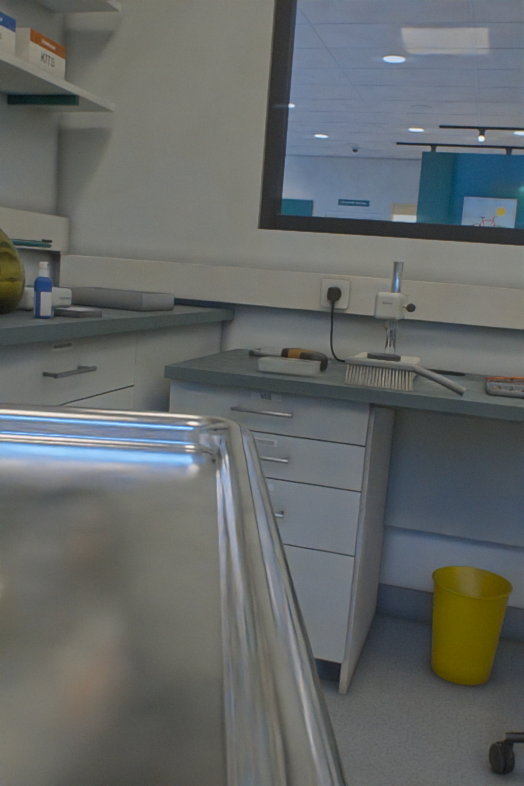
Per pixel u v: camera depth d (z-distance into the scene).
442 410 1.660
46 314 1.469
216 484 0.336
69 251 2.502
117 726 0.156
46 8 2.300
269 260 2.313
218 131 2.306
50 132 2.405
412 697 1.883
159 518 0.287
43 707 0.160
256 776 0.124
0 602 0.207
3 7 2.107
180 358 2.081
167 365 1.841
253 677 0.152
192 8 2.279
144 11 2.323
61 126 2.453
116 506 0.297
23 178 2.299
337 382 1.772
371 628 2.246
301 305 2.252
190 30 2.290
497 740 1.724
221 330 2.386
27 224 2.265
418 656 2.096
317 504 1.810
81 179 2.457
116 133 2.401
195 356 2.188
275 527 0.244
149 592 0.221
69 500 0.300
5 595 0.212
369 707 1.825
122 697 0.166
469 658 1.936
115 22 2.355
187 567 0.242
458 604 1.916
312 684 0.150
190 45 2.296
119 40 2.359
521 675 2.029
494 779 1.582
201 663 0.184
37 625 0.196
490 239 2.143
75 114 2.433
